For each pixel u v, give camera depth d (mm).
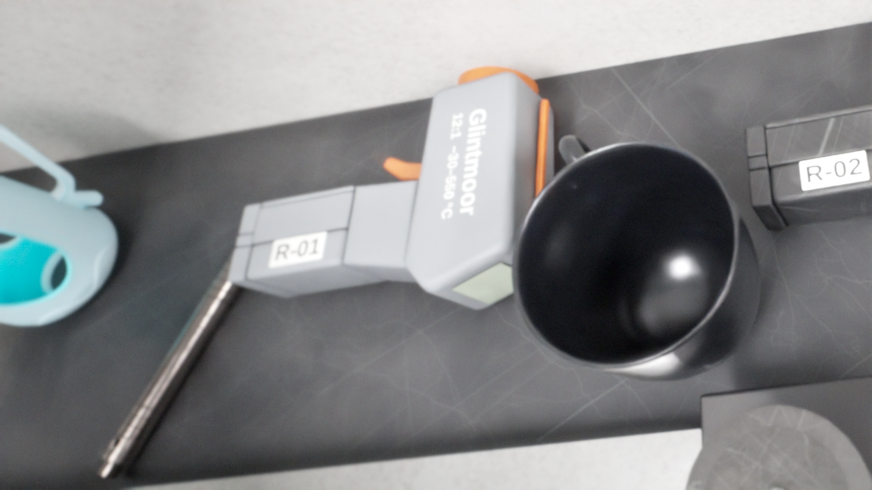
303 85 405
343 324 370
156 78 387
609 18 373
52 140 436
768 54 392
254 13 346
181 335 370
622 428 324
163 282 401
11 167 462
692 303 334
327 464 341
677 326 329
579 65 410
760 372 323
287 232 354
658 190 301
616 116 393
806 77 382
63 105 403
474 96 356
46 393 385
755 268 278
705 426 273
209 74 388
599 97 400
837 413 266
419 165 365
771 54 392
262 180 418
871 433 261
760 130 332
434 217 332
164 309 394
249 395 363
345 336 367
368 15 355
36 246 420
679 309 334
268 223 359
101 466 362
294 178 415
